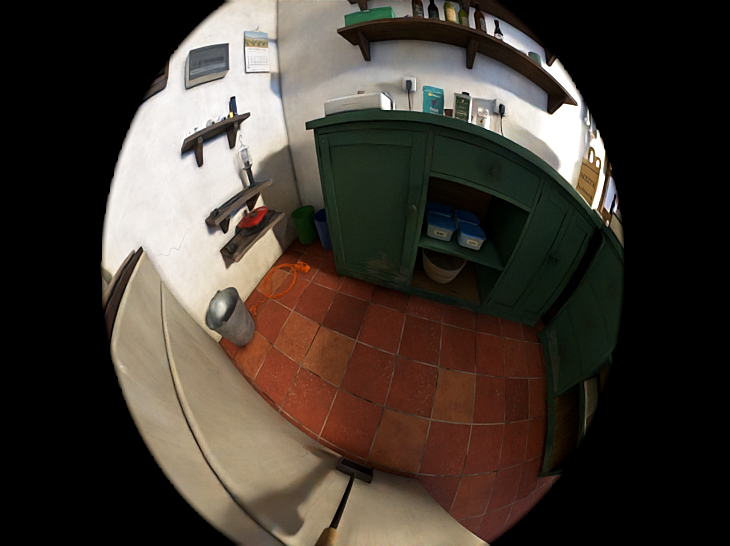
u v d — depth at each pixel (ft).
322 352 2.635
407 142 1.609
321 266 4.099
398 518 0.362
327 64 2.032
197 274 2.004
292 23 1.115
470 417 1.616
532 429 0.880
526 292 1.921
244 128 2.206
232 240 2.686
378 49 1.616
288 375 2.327
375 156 1.891
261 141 2.799
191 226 1.718
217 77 0.884
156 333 0.409
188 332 1.199
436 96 1.474
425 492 0.751
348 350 2.654
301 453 1.008
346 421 1.873
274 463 0.594
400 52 1.554
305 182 4.358
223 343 2.584
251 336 2.748
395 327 2.894
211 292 2.392
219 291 2.464
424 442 1.546
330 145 1.962
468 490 0.757
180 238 1.508
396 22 0.845
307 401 2.059
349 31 1.128
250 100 1.980
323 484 0.642
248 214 2.928
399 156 1.777
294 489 0.436
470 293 2.877
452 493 0.829
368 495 0.656
